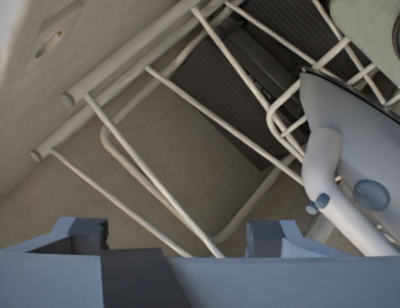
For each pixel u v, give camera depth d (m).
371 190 0.595
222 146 1.643
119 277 0.107
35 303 0.104
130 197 1.444
